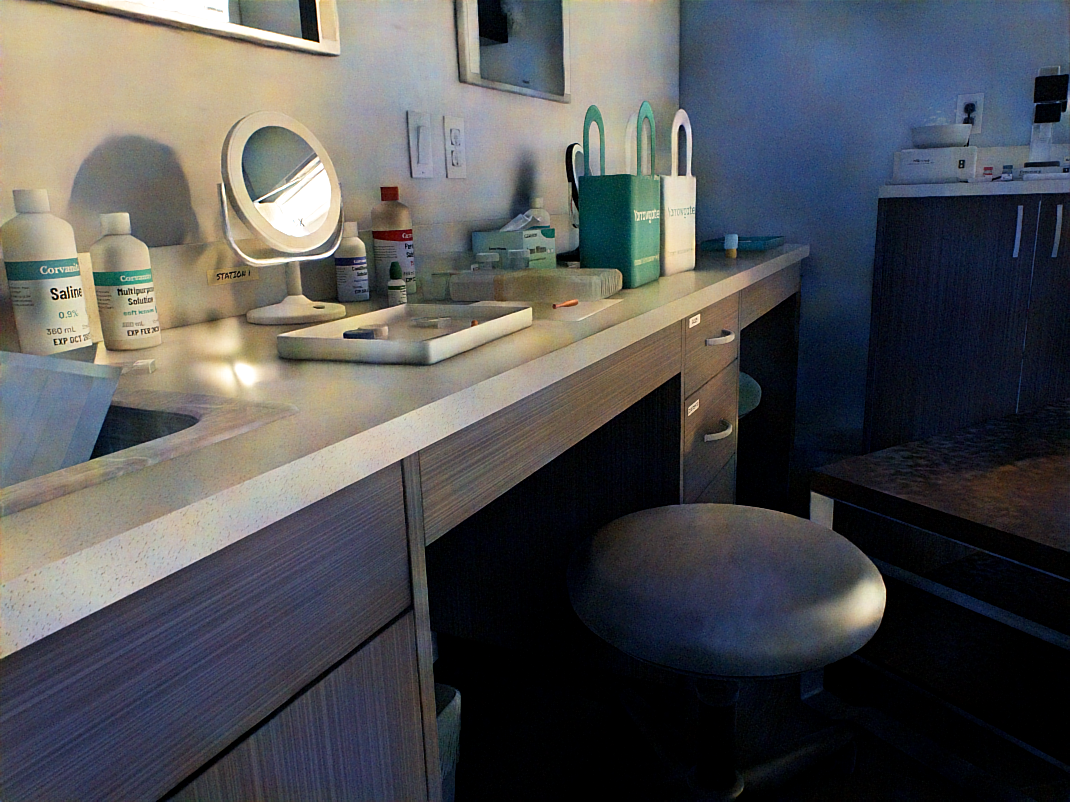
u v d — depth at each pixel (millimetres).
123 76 970
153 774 434
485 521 1484
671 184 1432
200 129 1074
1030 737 1139
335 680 563
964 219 2119
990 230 2099
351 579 571
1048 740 1132
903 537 2195
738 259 1758
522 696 1554
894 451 1476
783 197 2799
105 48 947
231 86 1114
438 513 664
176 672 442
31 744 372
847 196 2711
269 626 503
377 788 618
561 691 1560
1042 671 1291
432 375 701
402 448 577
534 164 1930
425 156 1517
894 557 2079
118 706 411
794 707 1493
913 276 2201
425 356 738
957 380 2213
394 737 633
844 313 2800
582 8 2101
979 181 2126
